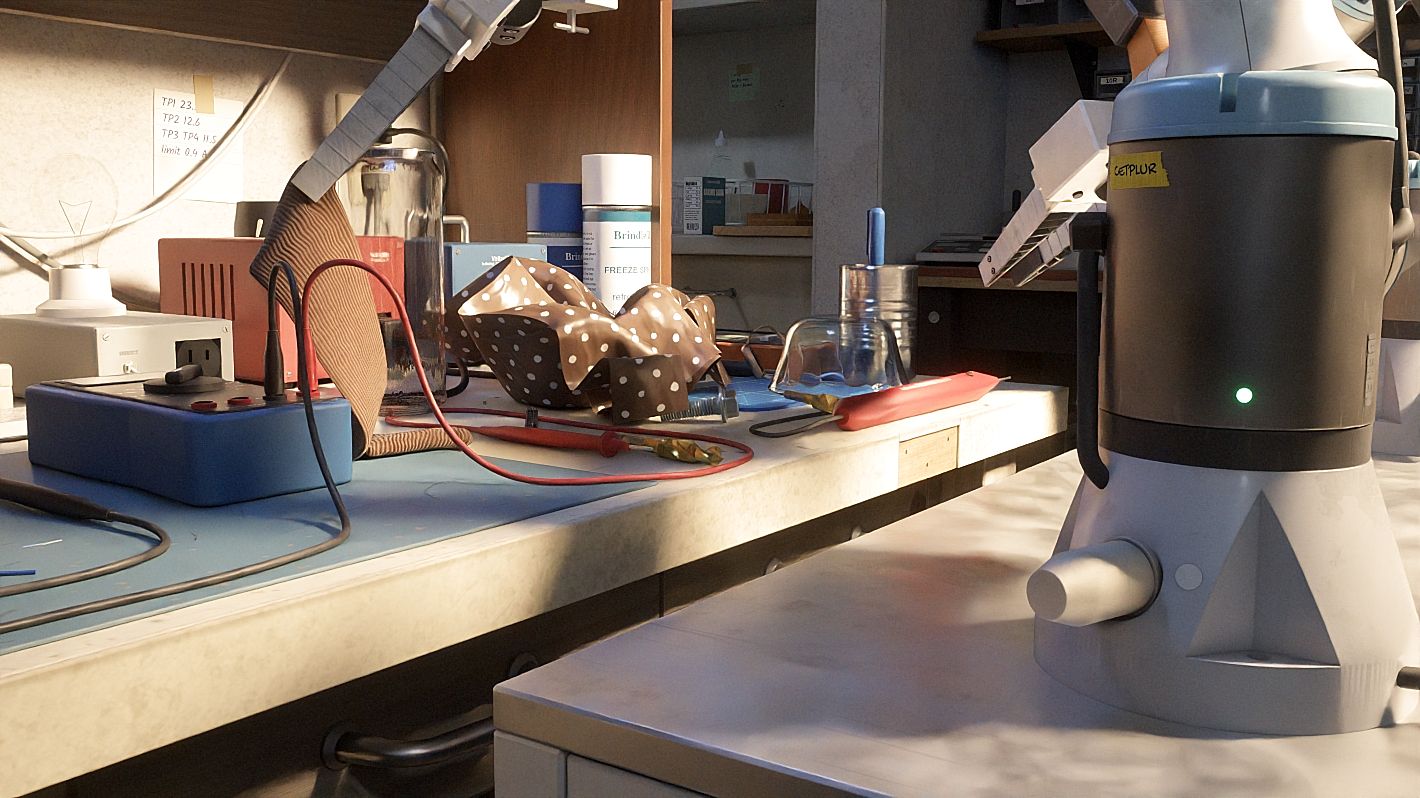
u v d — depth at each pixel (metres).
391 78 0.654
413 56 0.653
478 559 0.510
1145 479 0.430
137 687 0.394
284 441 0.594
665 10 1.222
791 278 2.457
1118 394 0.442
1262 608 0.413
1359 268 0.408
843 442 0.766
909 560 0.611
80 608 0.412
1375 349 0.421
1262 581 0.413
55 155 1.072
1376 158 0.407
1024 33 2.417
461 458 0.695
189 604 0.429
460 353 0.981
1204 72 0.524
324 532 0.526
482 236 1.381
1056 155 0.726
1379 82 0.407
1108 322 0.448
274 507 0.572
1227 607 0.411
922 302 2.308
